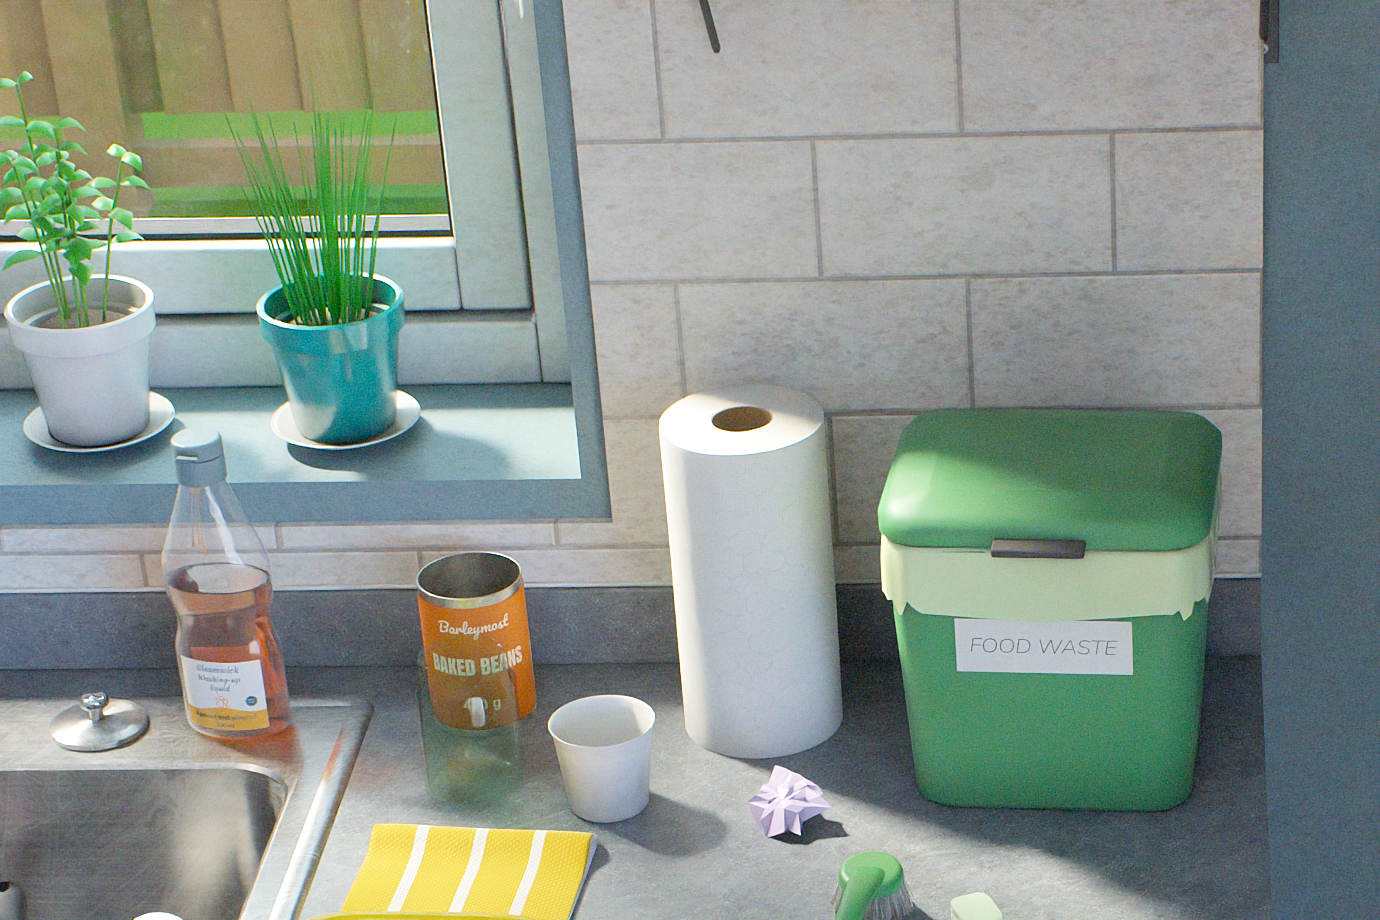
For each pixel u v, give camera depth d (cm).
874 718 272.3
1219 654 277.7
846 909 243.4
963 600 251.1
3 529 278.9
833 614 267.1
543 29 258.4
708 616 263.4
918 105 258.8
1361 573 275.6
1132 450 254.4
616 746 257.8
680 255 265.2
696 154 261.4
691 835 259.6
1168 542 247.1
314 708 276.6
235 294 288.1
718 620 263.2
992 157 260.4
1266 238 263.1
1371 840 286.8
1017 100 258.2
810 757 268.0
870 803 262.2
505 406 286.2
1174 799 259.0
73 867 274.6
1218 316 265.3
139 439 280.3
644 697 276.4
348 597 279.2
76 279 282.9
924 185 261.6
